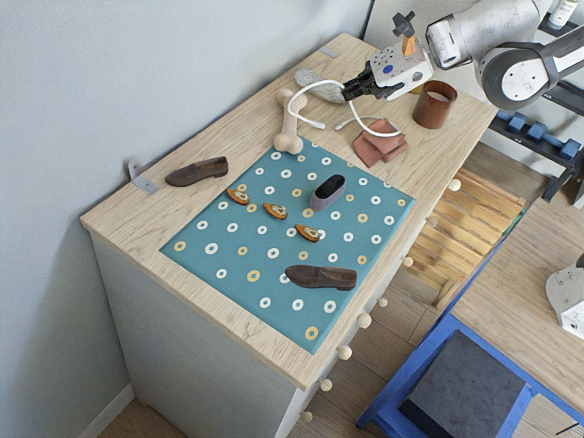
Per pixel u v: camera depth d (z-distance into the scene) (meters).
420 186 0.971
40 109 0.634
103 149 0.780
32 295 0.828
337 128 1.033
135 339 1.081
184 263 0.770
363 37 1.517
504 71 0.791
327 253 0.827
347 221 0.880
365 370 1.664
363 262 0.827
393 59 0.912
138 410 1.467
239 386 0.866
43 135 0.662
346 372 1.649
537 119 2.366
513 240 1.097
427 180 0.985
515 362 0.912
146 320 0.951
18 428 1.029
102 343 1.145
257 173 0.921
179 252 0.781
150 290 0.835
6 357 0.860
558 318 0.976
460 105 1.176
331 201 0.876
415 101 1.156
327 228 0.862
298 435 1.494
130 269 0.830
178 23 0.769
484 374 1.449
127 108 0.776
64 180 0.743
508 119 2.168
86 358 1.118
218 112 1.021
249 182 0.903
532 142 2.157
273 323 0.728
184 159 0.915
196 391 1.048
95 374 1.203
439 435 1.360
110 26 0.658
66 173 0.739
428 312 1.855
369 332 1.760
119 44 0.689
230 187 0.887
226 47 0.917
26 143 0.645
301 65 1.177
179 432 1.446
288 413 0.879
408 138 1.062
